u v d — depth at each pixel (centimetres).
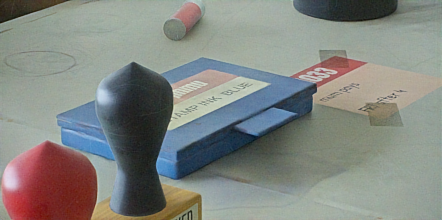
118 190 42.3
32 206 33.2
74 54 66.9
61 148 34.0
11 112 57.7
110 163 51.4
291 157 52.0
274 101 54.5
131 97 40.2
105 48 68.0
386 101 58.8
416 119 56.5
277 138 54.2
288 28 71.8
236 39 69.6
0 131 55.2
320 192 48.4
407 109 57.9
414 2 77.7
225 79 57.5
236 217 46.1
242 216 46.2
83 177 33.6
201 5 72.9
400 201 47.5
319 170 50.6
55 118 56.9
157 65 64.9
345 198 47.8
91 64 65.1
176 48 67.9
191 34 70.7
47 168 33.3
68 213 33.4
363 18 73.2
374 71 63.5
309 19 73.8
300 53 66.9
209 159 51.0
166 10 76.0
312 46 68.2
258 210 46.7
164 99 40.7
